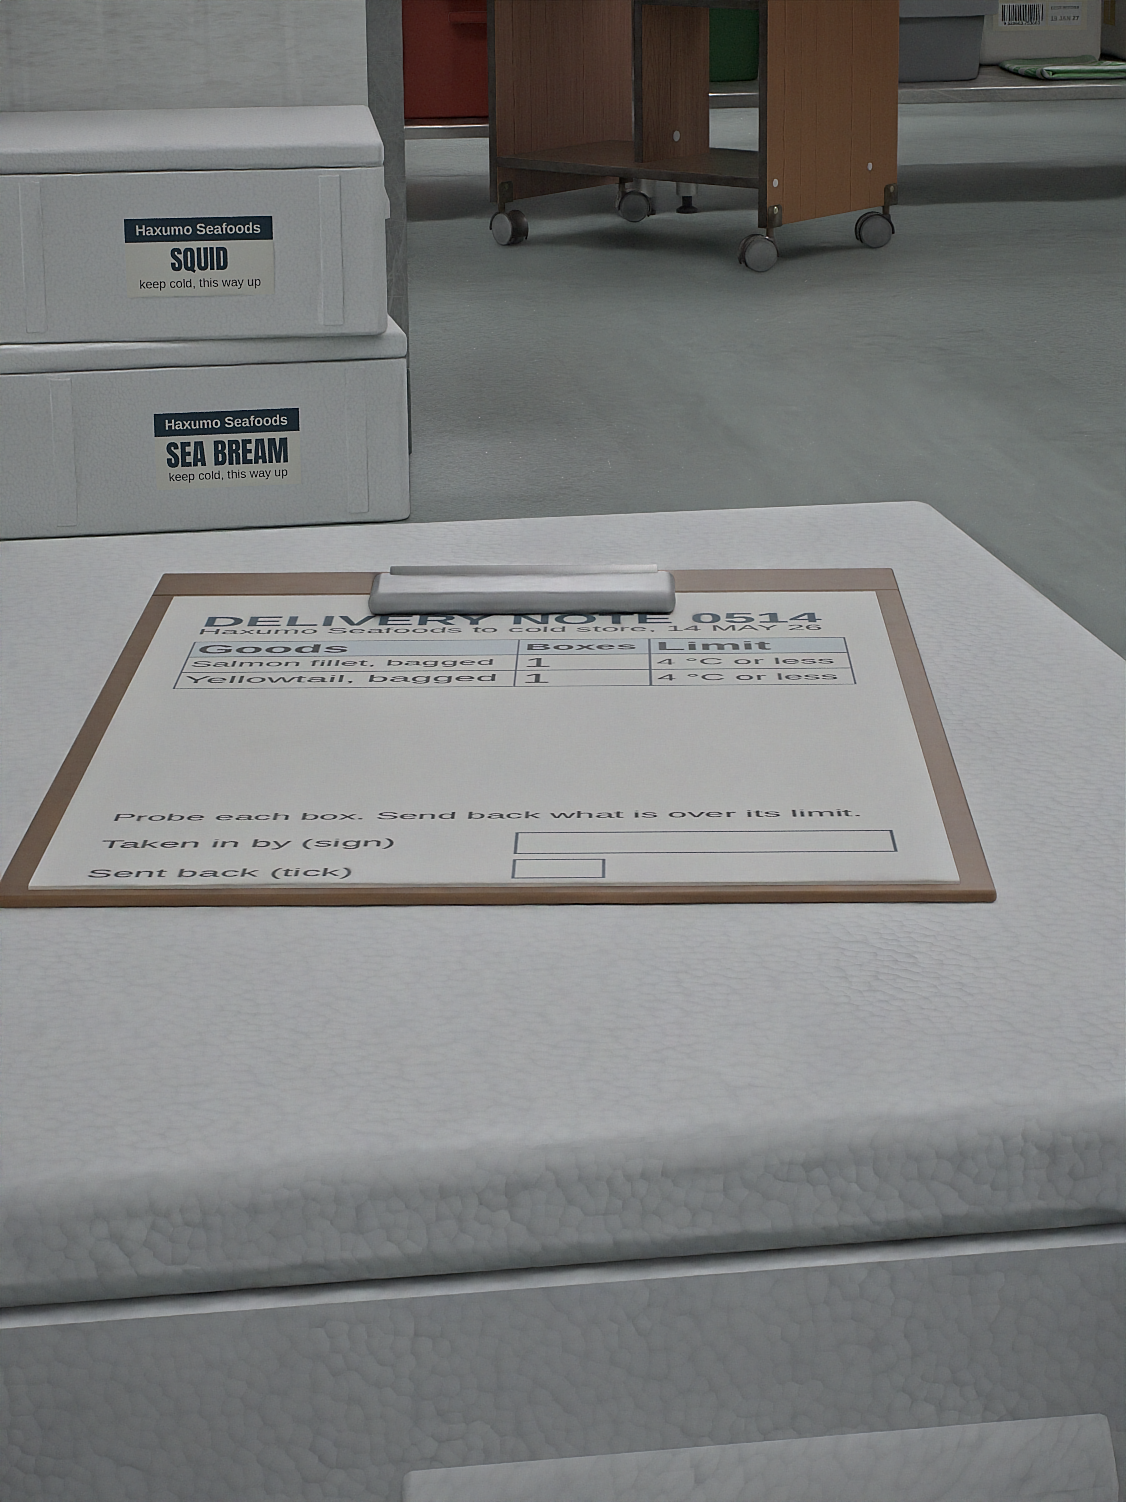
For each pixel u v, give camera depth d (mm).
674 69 5766
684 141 5816
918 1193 703
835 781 904
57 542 1197
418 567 1099
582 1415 705
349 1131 695
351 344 3801
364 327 3781
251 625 1067
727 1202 698
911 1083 716
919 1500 711
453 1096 712
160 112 4015
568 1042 740
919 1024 748
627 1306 700
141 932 810
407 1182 687
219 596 1102
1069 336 4962
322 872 837
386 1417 698
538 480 4063
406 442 3845
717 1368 707
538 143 5920
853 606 1081
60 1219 677
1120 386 4590
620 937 803
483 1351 698
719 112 7821
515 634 1053
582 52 5970
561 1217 693
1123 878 840
